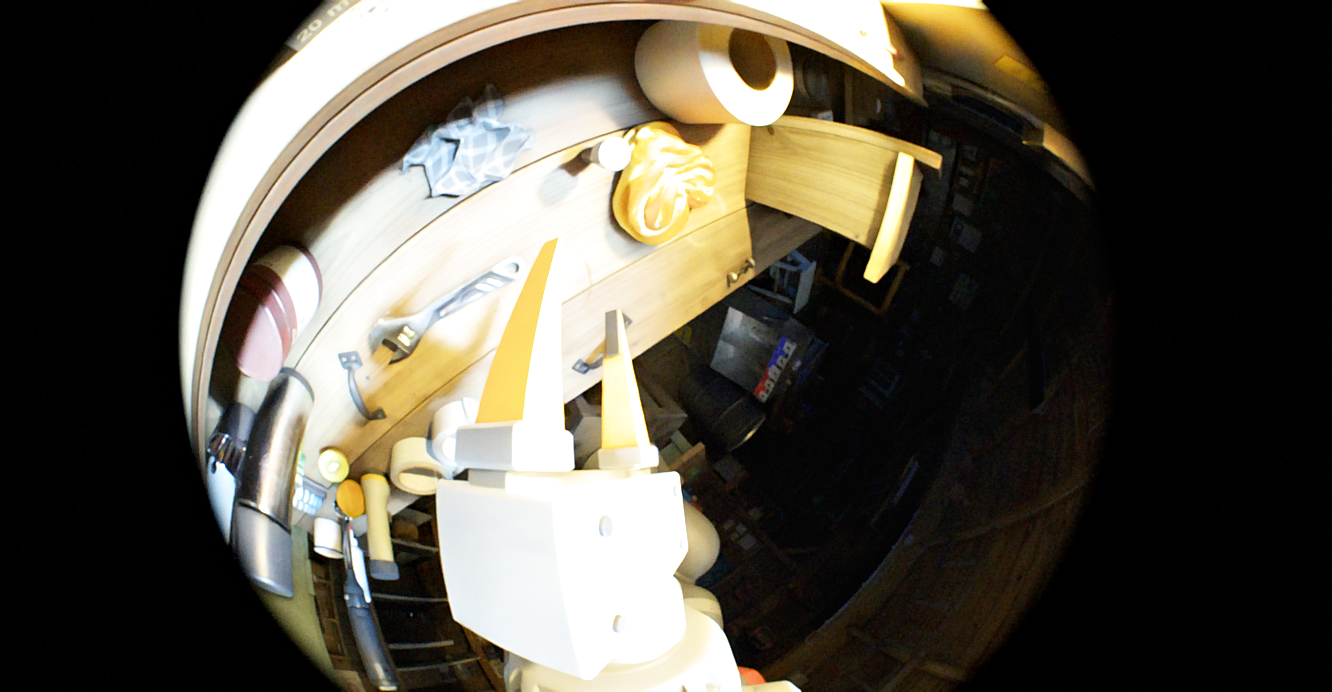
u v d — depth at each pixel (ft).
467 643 2.714
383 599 1.571
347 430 0.670
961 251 5.091
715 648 0.167
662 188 0.869
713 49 0.442
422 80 0.323
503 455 0.169
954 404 6.971
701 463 5.180
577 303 1.139
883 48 0.219
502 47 0.391
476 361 0.999
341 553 0.550
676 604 0.212
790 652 2.599
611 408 0.479
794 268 4.989
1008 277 3.358
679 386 8.129
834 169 0.817
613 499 0.210
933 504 3.533
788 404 7.390
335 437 0.625
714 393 7.388
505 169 0.627
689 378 7.959
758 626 3.356
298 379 0.403
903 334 9.486
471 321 0.890
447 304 0.771
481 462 0.172
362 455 0.769
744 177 1.227
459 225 0.683
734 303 4.752
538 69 0.505
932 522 3.233
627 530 0.214
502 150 0.589
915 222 6.467
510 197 0.735
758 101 0.616
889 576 2.933
